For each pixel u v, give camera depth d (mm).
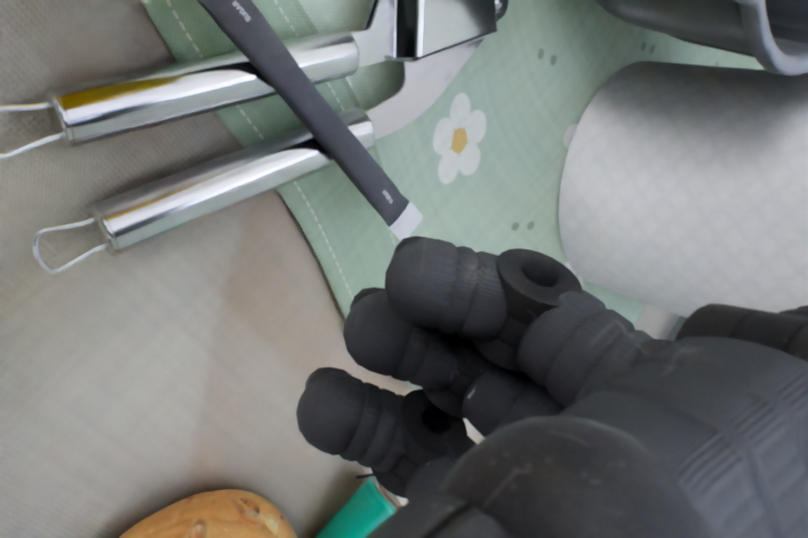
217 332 218
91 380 194
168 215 179
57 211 177
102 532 208
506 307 101
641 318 418
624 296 393
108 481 205
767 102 273
